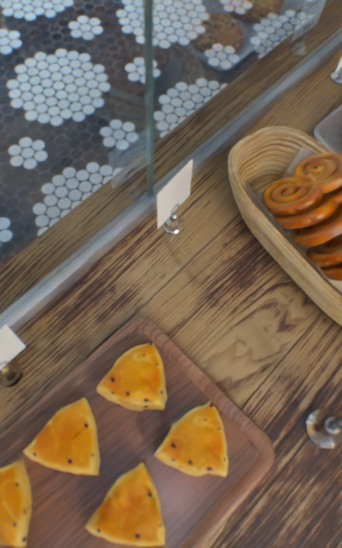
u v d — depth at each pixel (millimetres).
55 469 494
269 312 594
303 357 572
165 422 518
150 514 441
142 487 451
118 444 507
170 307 591
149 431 513
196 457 463
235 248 630
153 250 623
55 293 582
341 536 494
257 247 632
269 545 488
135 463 500
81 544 467
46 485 487
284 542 490
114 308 587
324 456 526
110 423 515
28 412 513
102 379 534
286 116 729
